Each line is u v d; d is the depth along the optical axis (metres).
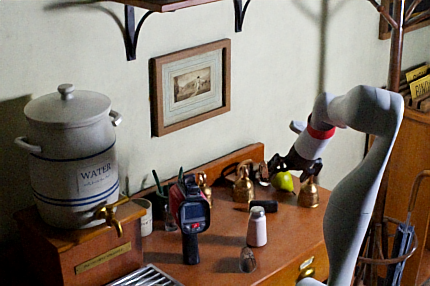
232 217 1.938
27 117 1.439
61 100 1.474
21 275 1.655
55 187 1.465
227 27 2.021
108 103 1.498
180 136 2.020
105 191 1.513
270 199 2.035
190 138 2.054
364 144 2.839
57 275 1.524
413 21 2.068
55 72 1.632
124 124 1.847
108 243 1.585
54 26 1.587
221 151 2.176
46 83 1.622
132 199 1.864
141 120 1.888
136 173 1.936
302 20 2.273
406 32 2.772
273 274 1.683
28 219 1.569
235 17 2.030
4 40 1.499
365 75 2.678
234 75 2.109
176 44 1.894
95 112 1.445
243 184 2.002
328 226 1.274
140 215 1.613
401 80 2.918
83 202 1.486
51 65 1.617
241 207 1.991
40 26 1.558
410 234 2.320
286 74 2.298
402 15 2.092
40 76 1.603
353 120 1.225
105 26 1.698
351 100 1.235
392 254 2.405
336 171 2.736
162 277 1.624
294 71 2.326
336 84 2.541
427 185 2.645
